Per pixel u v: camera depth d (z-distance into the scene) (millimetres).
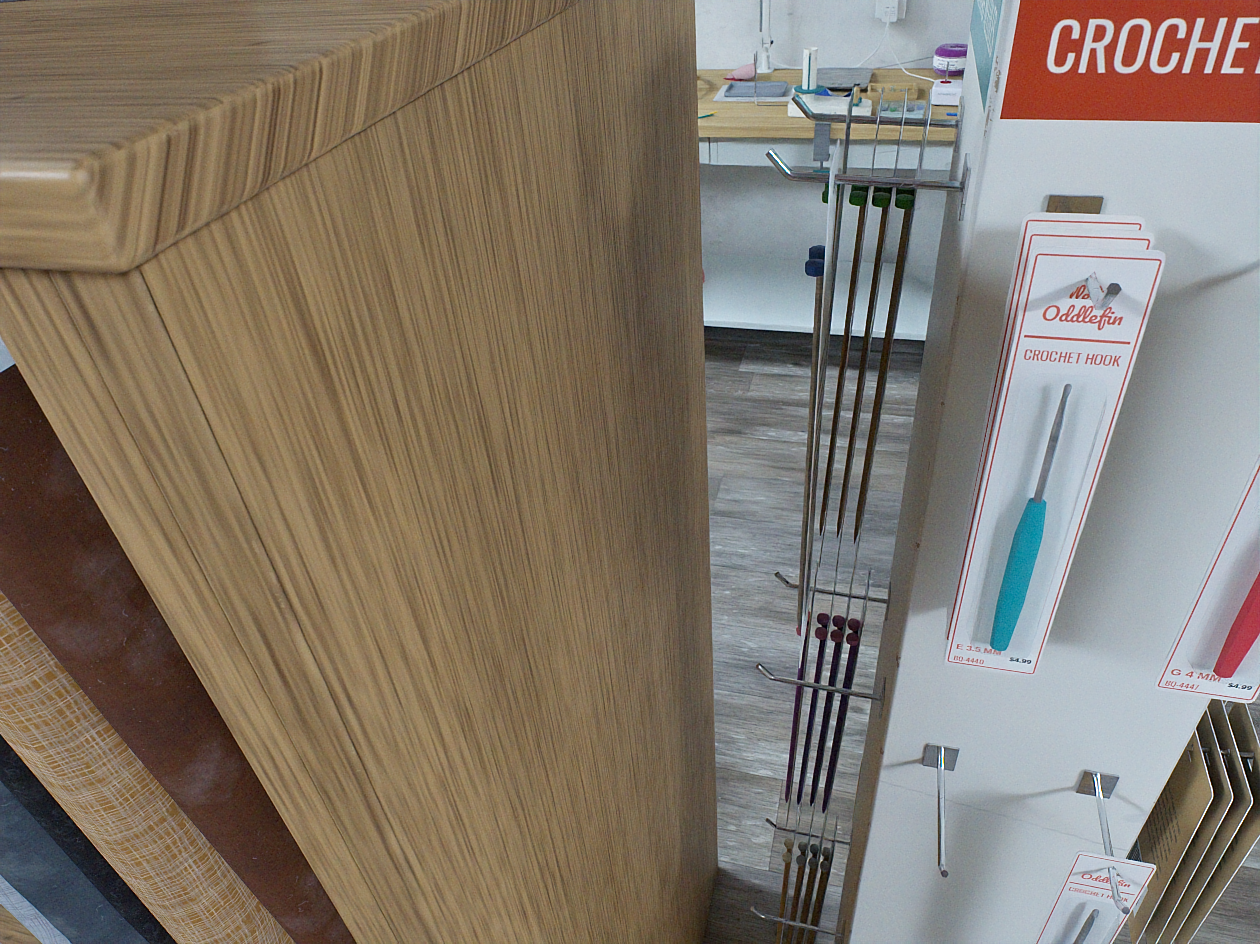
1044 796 556
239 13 309
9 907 641
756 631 1904
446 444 352
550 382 459
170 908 520
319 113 237
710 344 2933
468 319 359
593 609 582
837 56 2634
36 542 336
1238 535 339
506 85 370
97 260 180
